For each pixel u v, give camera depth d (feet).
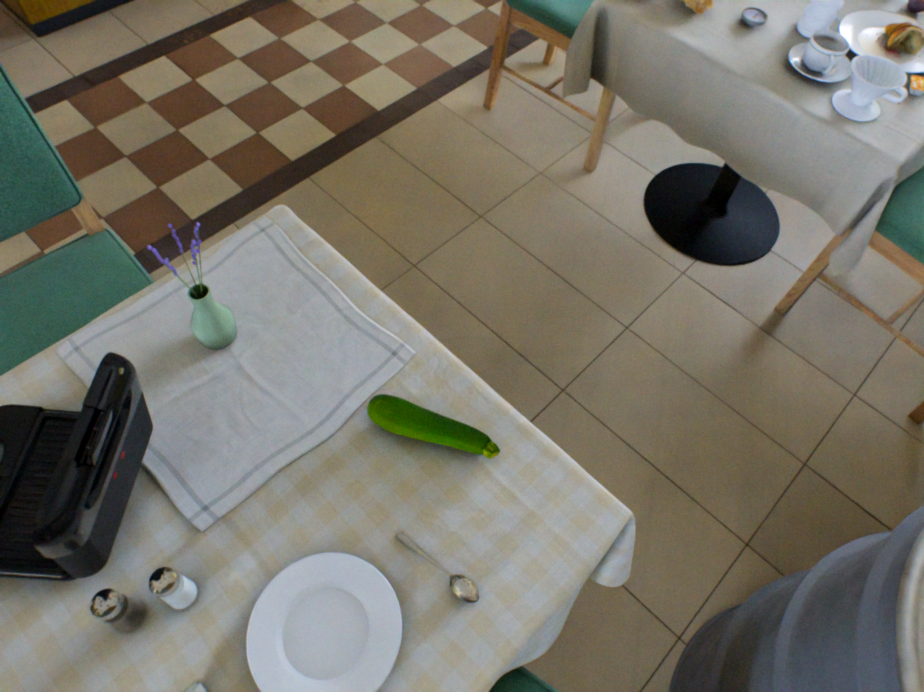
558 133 8.180
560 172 7.806
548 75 8.787
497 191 7.577
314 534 2.954
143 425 2.814
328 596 2.794
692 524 5.617
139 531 2.914
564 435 5.990
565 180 7.740
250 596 2.799
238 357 3.405
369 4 9.423
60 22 8.636
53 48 8.480
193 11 9.089
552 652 5.016
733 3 5.497
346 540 2.948
